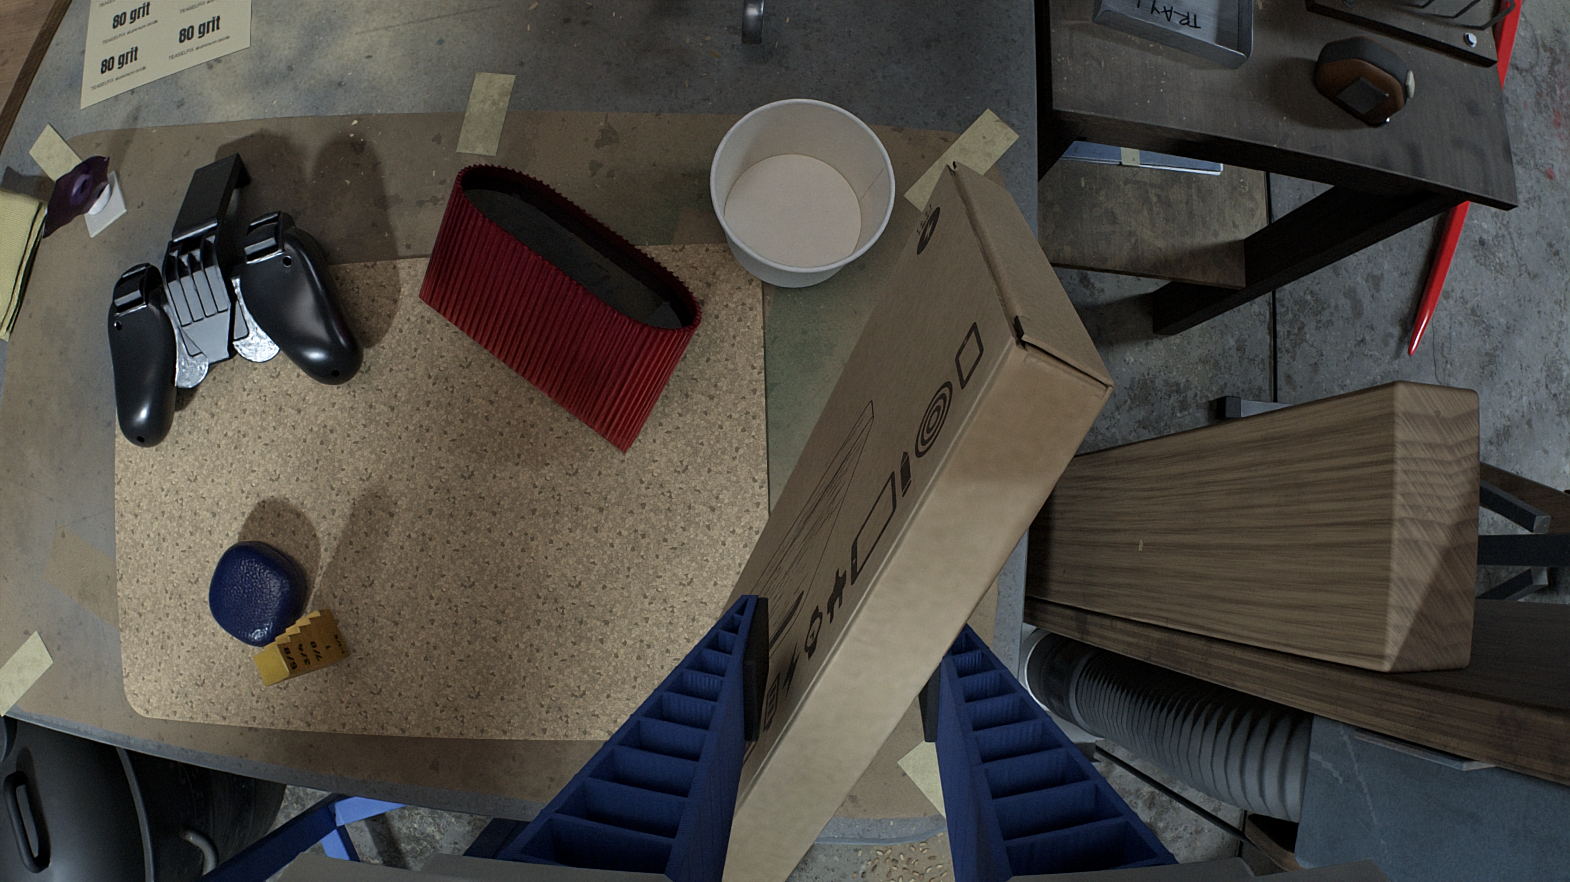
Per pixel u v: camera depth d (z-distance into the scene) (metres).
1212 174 1.204
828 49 0.572
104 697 0.517
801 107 0.507
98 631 0.520
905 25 0.576
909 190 0.566
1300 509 0.334
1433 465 0.274
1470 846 0.227
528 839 0.105
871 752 0.174
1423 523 0.273
